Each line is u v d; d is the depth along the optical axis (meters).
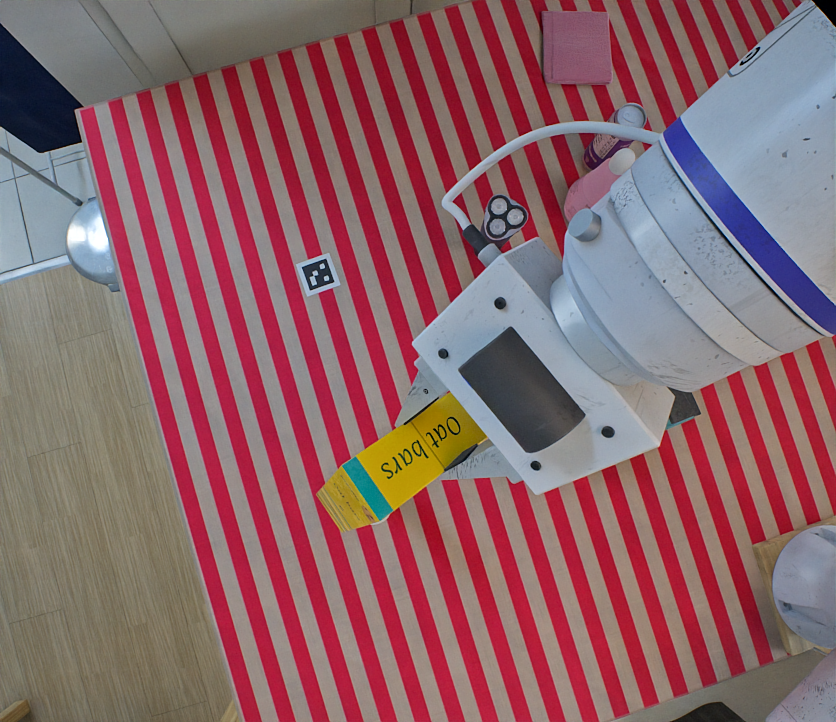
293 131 0.784
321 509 0.739
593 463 0.224
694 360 0.163
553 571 0.737
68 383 1.486
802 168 0.119
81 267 1.137
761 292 0.137
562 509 0.744
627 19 0.807
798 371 0.766
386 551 0.736
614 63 0.801
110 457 1.471
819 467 0.755
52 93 1.130
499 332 0.223
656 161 0.155
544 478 0.246
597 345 0.190
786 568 0.702
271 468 0.743
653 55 0.803
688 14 0.810
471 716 0.719
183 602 1.442
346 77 0.792
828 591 0.643
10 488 1.459
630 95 0.797
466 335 0.236
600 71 0.782
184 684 1.424
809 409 0.761
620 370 0.194
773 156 0.123
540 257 0.227
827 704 0.509
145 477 1.468
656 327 0.160
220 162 0.778
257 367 0.754
